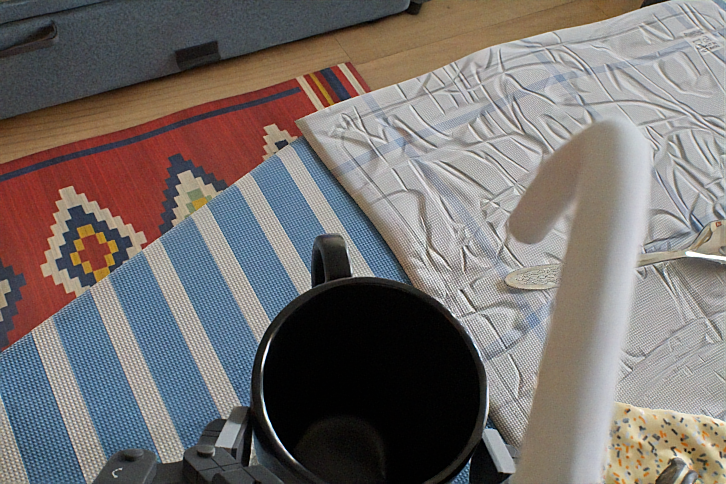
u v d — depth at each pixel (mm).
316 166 419
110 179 1462
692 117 493
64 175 1450
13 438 310
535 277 397
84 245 1369
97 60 1442
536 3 2018
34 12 1286
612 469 301
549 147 456
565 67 501
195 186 1485
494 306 383
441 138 446
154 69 1539
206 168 1515
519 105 473
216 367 341
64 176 1449
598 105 485
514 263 401
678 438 312
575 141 55
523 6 2001
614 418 313
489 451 218
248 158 1547
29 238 1360
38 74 1397
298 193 406
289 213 397
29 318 1272
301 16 1641
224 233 384
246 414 226
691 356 385
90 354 336
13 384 322
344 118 442
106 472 176
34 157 1463
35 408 318
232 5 1509
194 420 326
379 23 1867
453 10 1944
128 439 317
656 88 504
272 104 1644
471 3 1973
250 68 1705
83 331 341
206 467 184
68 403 321
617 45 523
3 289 1295
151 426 321
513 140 454
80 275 1333
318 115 440
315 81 1706
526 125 464
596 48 518
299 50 1765
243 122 1601
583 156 53
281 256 381
